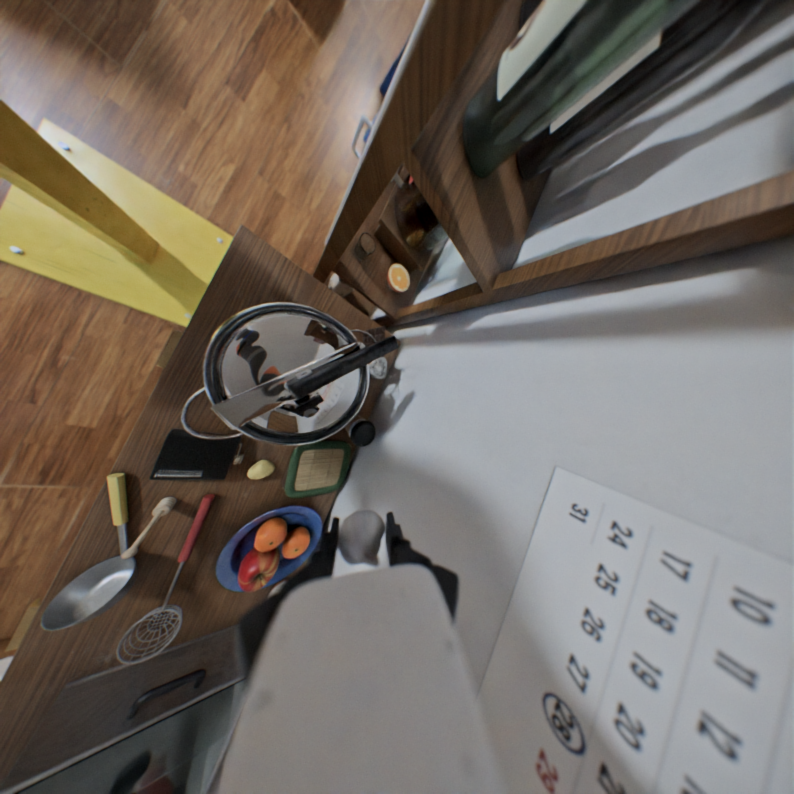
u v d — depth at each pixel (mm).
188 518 352
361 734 61
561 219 321
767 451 131
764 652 109
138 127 682
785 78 187
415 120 168
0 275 591
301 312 272
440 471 321
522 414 257
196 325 312
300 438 309
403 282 540
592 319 236
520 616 187
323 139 1003
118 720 291
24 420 659
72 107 607
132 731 287
